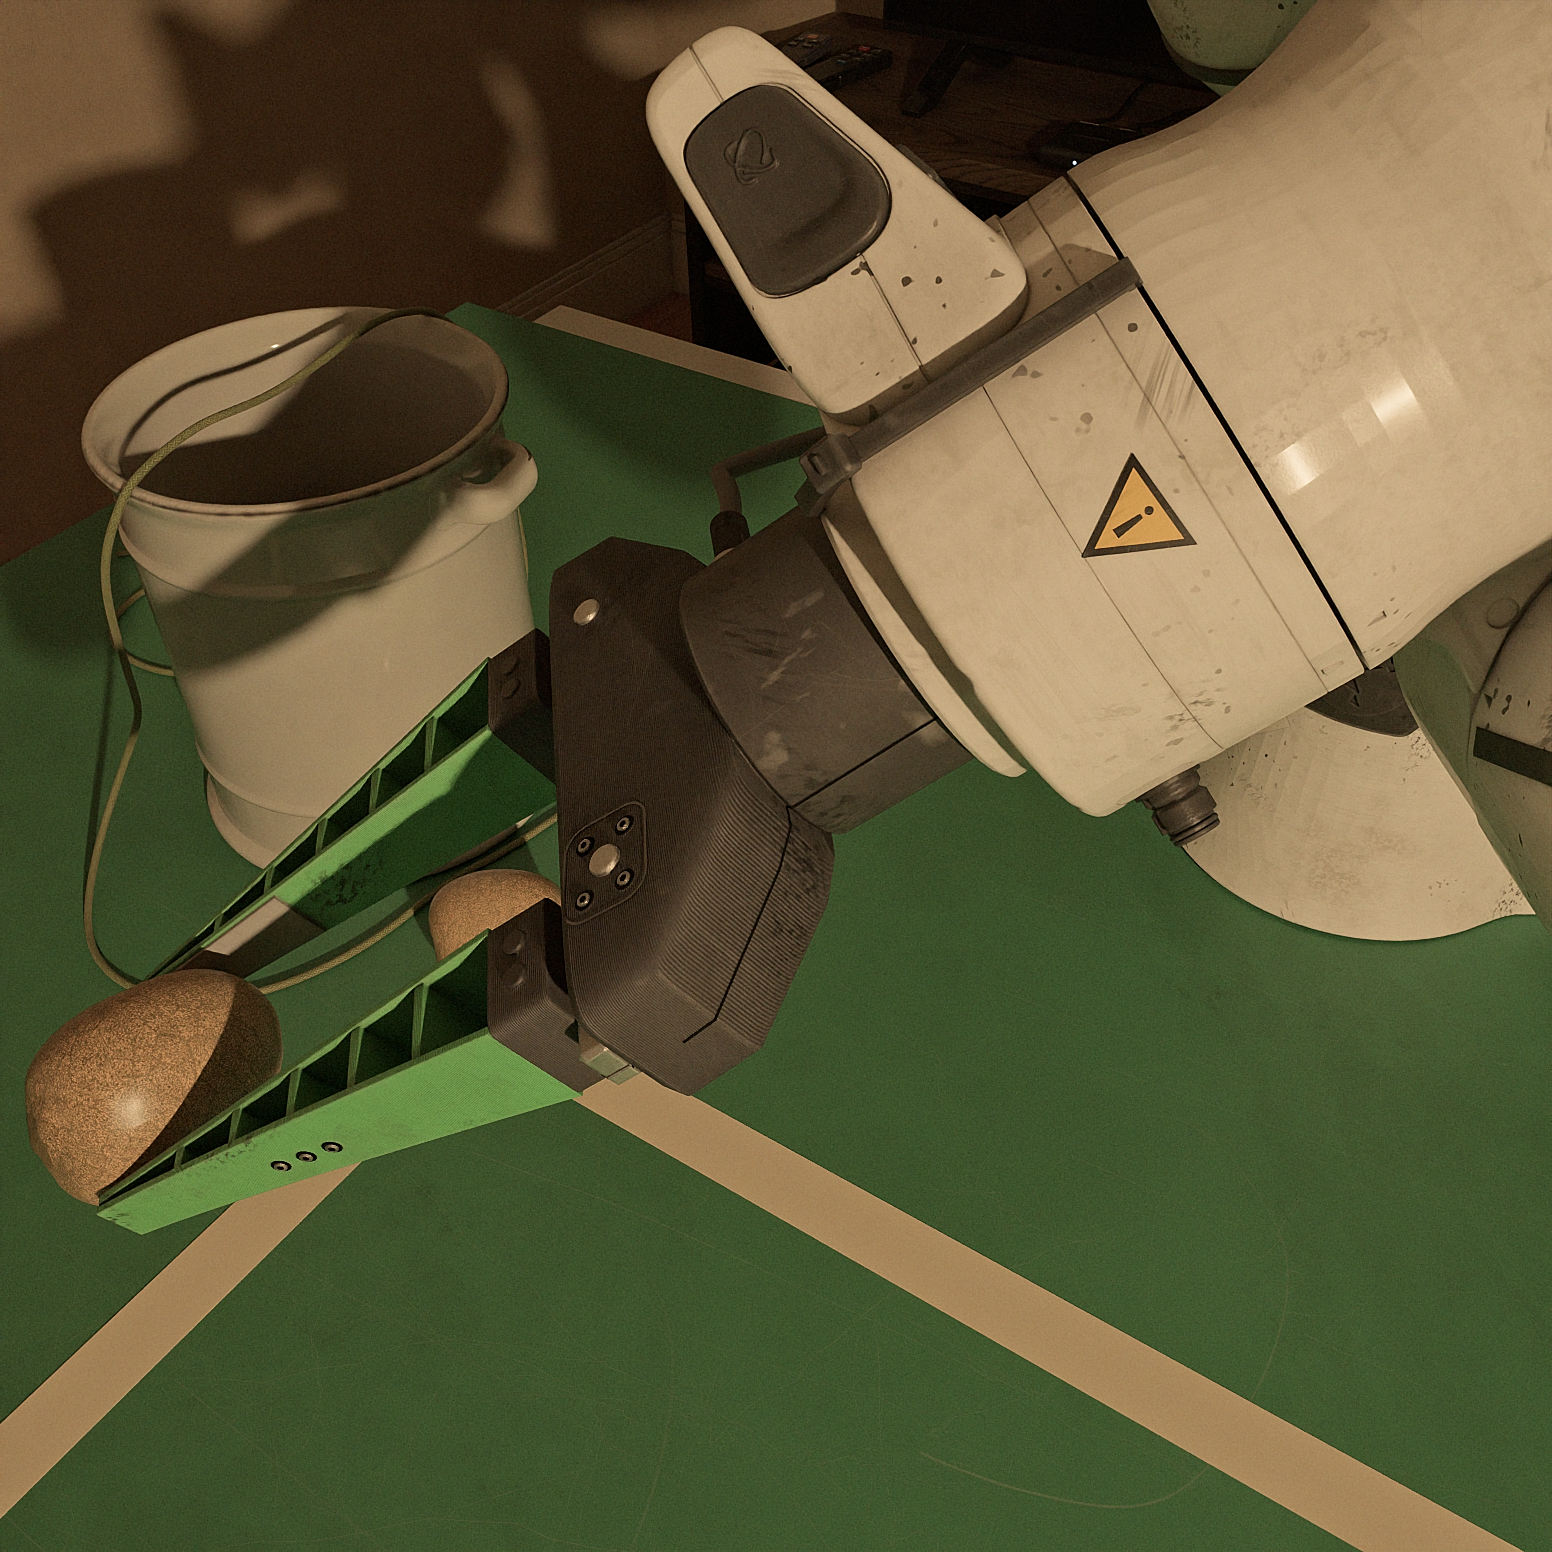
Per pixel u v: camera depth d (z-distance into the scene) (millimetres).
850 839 616
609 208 2578
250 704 549
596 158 2506
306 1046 545
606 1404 446
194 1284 477
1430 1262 474
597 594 290
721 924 234
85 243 1822
